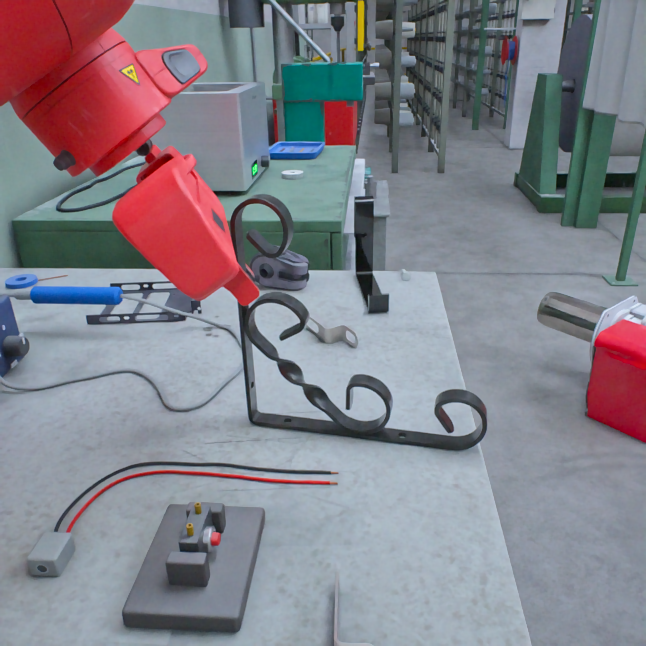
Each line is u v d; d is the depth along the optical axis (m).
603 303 2.915
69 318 0.739
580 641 1.298
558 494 1.713
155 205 0.350
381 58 5.856
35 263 1.006
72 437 0.515
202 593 0.351
